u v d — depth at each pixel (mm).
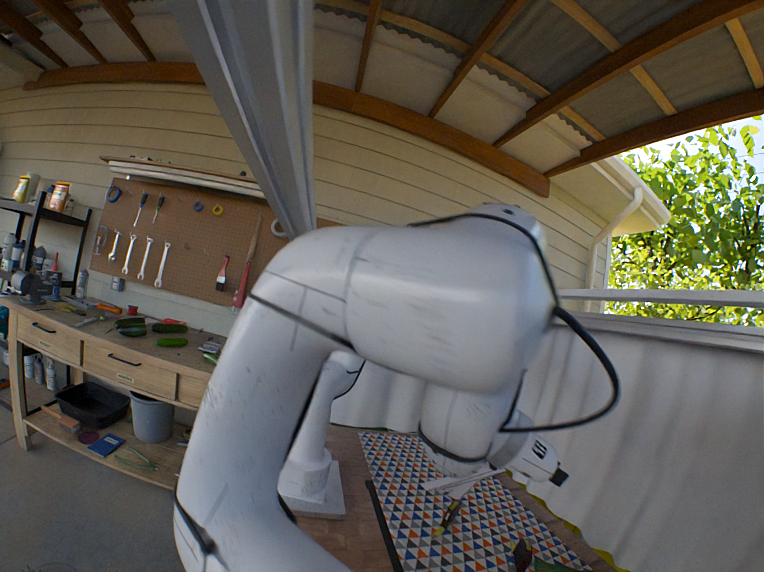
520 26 808
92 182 1181
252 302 146
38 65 717
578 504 485
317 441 491
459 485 640
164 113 1283
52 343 718
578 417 576
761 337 184
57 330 726
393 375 947
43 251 1025
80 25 620
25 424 653
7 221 946
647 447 374
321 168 1571
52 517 483
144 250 1290
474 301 90
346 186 1609
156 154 1304
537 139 1558
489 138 1741
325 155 1566
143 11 748
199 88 1321
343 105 1508
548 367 729
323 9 953
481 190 1826
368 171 1645
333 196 1600
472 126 1668
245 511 126
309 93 122
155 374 863
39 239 1076
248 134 121
